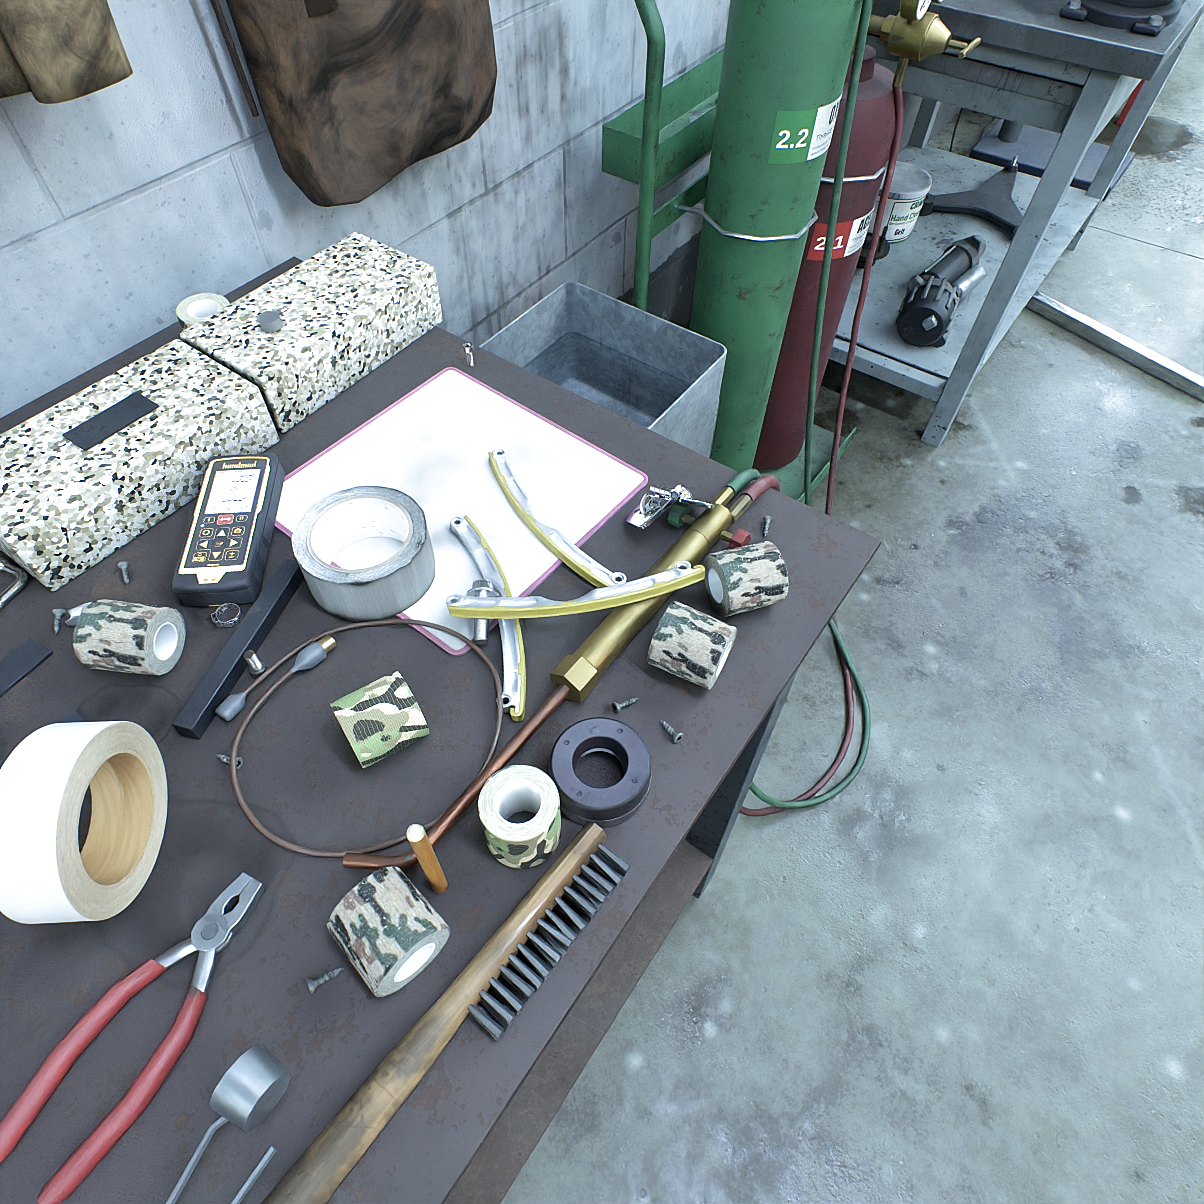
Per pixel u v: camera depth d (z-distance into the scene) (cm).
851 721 159.1
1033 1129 120.7
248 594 63.1
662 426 109.2
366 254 83.2
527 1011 47.1
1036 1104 122.5
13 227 75.2
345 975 48.1
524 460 74.2
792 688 164.9
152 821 51.5
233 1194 42.0
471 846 52.8
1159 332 239.8
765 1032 127.3
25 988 47.6
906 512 195.0
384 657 61.5
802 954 134.3
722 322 141.9
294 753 56.6
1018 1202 115.5
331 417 77.7
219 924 48.6
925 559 186.2
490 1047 46.0
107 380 70.4
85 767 44.7
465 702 59.3
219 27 81.5
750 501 69.9
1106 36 136.8
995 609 177.9
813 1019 128.5
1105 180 248.8
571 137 134.1
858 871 142.7
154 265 87.3
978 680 166.8
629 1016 128.3
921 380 199.9
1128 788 153.2
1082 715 162.4
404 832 53.3
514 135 122.8
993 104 159.2
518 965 46.8
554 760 53.3
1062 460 206.7
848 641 172.1
